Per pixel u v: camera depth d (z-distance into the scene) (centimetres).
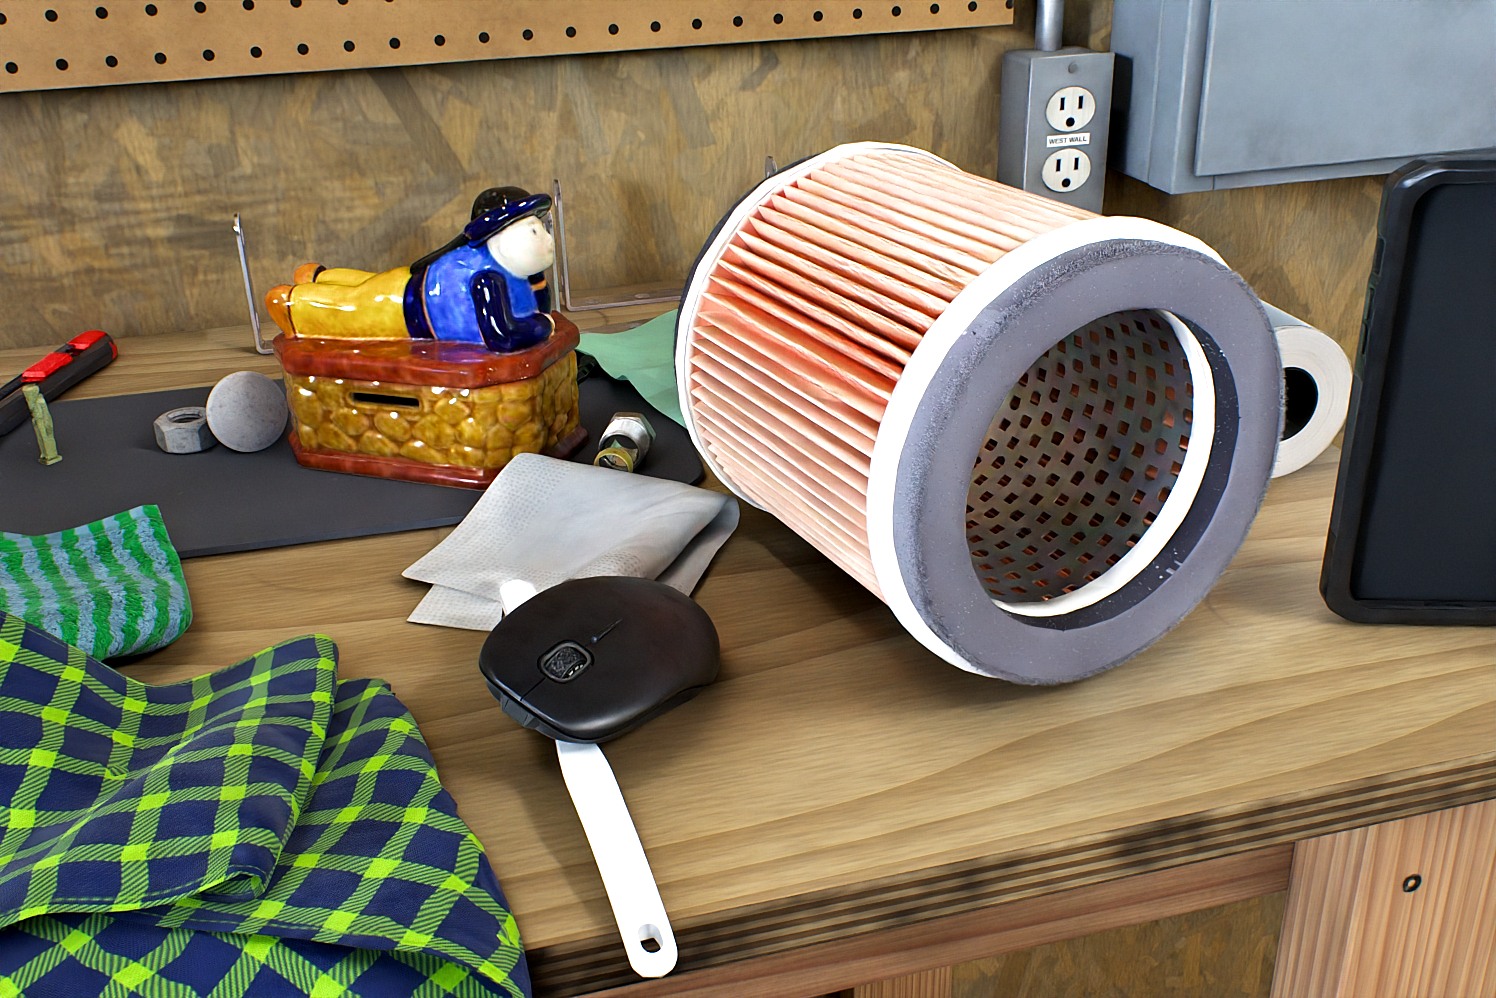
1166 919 132.6
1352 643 51.9
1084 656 48.8
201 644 54.2
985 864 41.9
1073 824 43.1
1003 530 55.2
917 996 122.8
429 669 52.1
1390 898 51.8
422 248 90.3
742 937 40.6
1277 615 53.9
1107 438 54.3
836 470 46.8
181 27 79.8
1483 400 49.9
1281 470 64.7
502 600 51.0
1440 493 51.4
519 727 48.6
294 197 87.1
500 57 84.8
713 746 47.3
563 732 43.8
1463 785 45.9
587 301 91.0
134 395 77.2
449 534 62.0
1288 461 64.6
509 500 61.5
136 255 86.1
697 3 86.5
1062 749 46.6
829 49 92.0
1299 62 89.5
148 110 83.1
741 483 56.6
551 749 47.4
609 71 88.9
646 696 45.3
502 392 63.6
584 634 46.4
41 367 78.2
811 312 49.4
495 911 38.4
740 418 52.9
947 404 42.2
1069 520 54.2
